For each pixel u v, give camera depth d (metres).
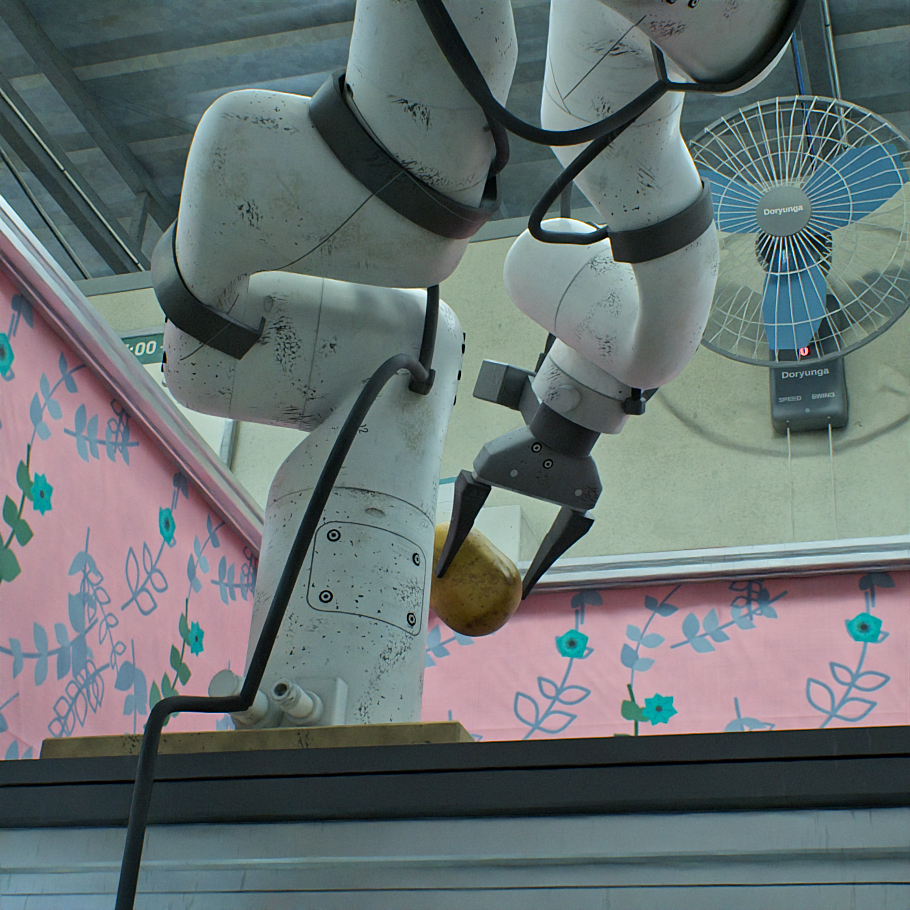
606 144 0.859
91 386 1.482
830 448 2.329
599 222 2.711
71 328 1.432
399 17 0.771
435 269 0.863
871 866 0.630
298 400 0.904
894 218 2.539
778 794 0.633
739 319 2.534
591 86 0.914
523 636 1.837
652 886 0.640
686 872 0.649
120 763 0.723
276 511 0.863
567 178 0.874
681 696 1.748
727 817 0.644
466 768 0.675
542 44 3.232
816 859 0.637
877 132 3.349
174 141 3.581
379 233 0.835
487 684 1.820
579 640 1.815
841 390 2.363
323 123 0.823
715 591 1.797
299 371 0.895
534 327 2.647
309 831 0.693
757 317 2.525
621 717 1.755
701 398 2.484
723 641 1.765
